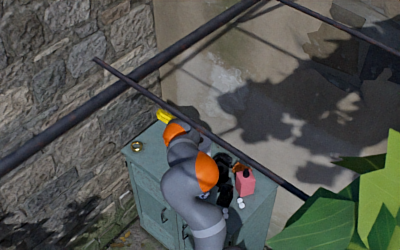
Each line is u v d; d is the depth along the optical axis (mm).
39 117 2029
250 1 965
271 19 1775
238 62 2074
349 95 1721
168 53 833
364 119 1736
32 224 2370
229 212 2259
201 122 2616
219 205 2285
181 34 2251
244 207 2278
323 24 1616
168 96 2706
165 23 2290
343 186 2061
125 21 2158
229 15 927
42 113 2033
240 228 2266
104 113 2399
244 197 2320
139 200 2894
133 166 2585
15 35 1699
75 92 2134
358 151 1861
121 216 3115
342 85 1721
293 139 2121
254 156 2438
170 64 2484
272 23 1784
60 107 2120
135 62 2394
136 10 2181
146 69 802
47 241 2552
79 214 2682
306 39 1713
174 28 2262
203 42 2167
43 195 2324
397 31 1416
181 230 2661
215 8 1965
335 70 1706
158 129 2645
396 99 1571
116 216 3047
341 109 1794
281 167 2322
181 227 2630
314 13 915
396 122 1630
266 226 2703
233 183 2380
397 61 1481
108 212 2930
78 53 2022
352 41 1568
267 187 2360
